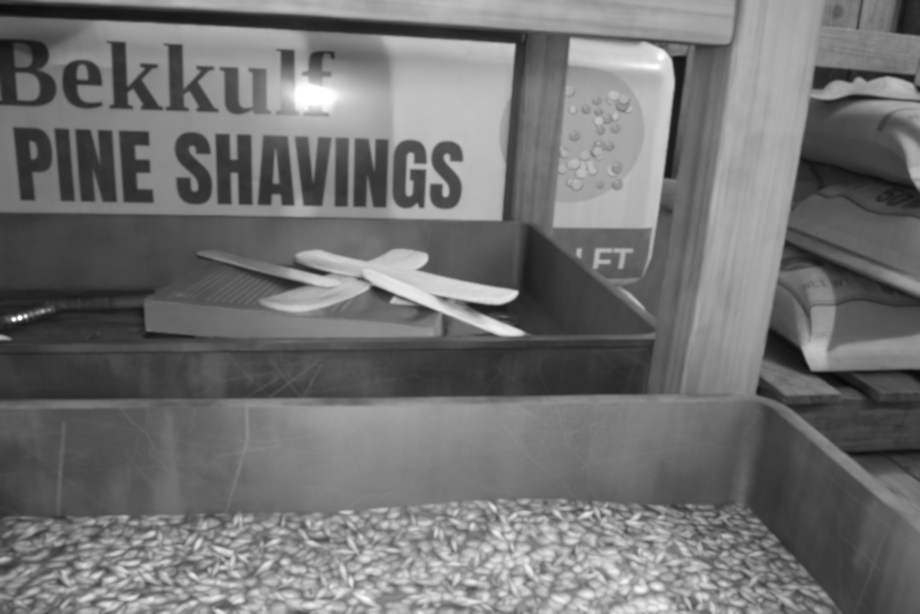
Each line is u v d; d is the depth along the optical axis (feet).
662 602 0.903
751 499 1.116
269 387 1.228
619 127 2.746
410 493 1.052
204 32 2.408
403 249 2.029
